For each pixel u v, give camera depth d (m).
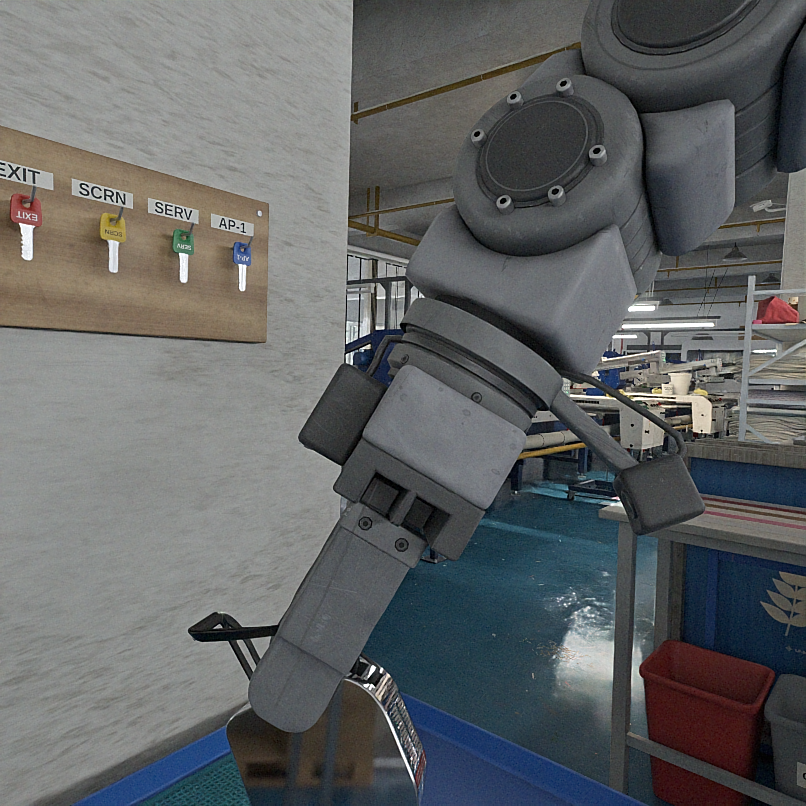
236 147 0.707
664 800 1.825
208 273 0.674
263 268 0.729
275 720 0.227
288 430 0.788
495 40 4.526
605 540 4.601
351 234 11.173
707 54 0.208
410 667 2.554
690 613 2.240
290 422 0.789
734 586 2.151
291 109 0.764
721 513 1.780
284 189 0.762
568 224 0.216
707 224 0.254
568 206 0.216
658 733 1.813
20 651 0.566
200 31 0.667
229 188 0.703
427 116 7.355
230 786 0.628
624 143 0.214
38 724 0.581
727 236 10.779
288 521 0.796
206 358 0.691
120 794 0.596
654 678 1.792
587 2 4.053
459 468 0.211
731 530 1.587
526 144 0.227
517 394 0.234
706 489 2.198
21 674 0.567
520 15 4.281
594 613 3.196
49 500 0.576
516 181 0.225
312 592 0.226
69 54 0.570
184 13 0.652
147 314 0.624
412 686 2.404
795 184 6.705
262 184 0.737
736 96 0.216
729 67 0.206
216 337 0.686
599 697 2.377
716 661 1.957
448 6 4.641
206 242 0.670
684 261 14.885
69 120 0.572
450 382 0.228
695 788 1.766
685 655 2.011
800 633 2.039
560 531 4.813
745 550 1.606
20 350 0.551
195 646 0.702
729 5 0.207
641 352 13.755
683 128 0.215
